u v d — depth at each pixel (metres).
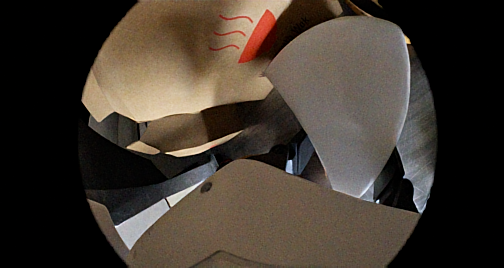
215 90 0.104
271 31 0.058
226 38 0.052
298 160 0.068
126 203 0.122
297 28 0.058
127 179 0.253
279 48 0.083
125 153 0.305
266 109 0.191
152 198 0.362
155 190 0.450
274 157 0.060
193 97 0.092
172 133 0.184
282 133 0.181
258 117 0.217
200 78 0.075
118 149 0.231
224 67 0.079
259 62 0.094
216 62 0.069
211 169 0.822
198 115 0.225
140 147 0.151
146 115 0.072
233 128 0.263
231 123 0.263
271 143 0.212
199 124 0.222
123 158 0.270
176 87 0.069
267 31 0.057
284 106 0.158
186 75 0.064
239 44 0.062
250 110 0.231
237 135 0.324
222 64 0.075
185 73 0.061
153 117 0.082
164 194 0.540
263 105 0.194
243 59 0.080
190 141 0.200
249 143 0.281
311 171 0.154
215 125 0.241
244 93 0.142
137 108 0.056
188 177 0.701
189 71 0.062
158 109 0.079
